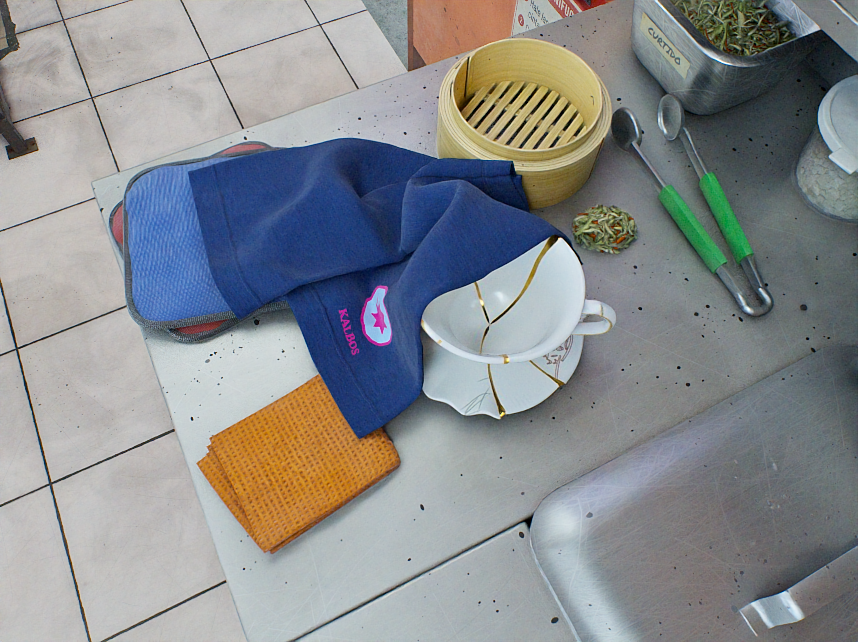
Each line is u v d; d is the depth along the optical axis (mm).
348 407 502
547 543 473
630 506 480
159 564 1295
